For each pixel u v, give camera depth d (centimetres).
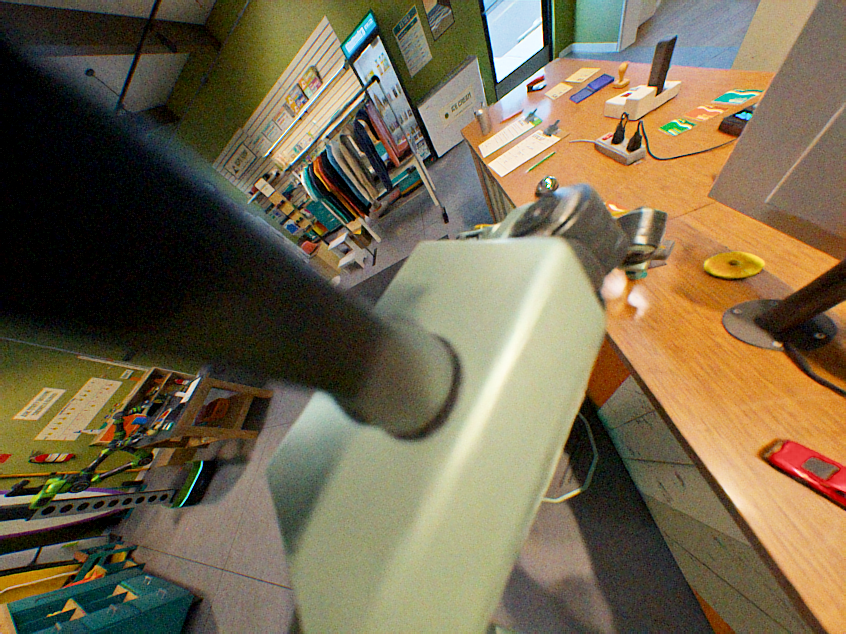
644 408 52.1
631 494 90.9
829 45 24.5
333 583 11.1
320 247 362.0
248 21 300.5
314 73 328.7
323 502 13.8
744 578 40.0
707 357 38.6
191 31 277.3
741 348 37.0
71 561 257.4
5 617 162.7
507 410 11.8
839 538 25.7
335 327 6.1
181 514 263.7
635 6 239.1
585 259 17.9
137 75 277.2
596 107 91.6
